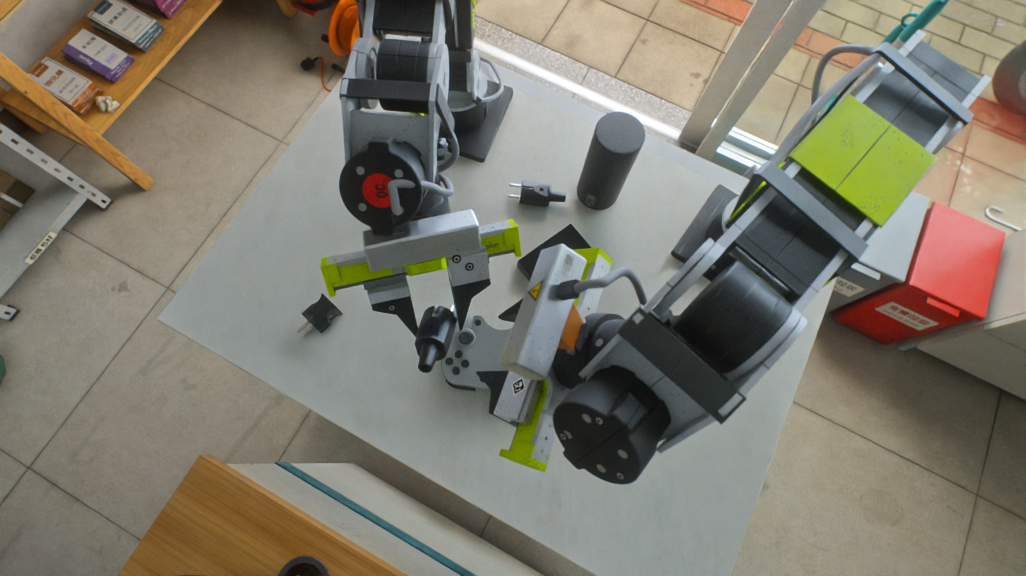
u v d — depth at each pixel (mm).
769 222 333
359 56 426
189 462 1558
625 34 2074
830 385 1667
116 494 1528
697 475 735
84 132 1529
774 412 763
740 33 1453
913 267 1417
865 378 1676
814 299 817
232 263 816
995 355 1462
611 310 805
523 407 423
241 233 831
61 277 1723
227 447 1573
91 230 1776
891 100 378
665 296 320
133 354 1652
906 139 361
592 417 318
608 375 335
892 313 1540
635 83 2003
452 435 744
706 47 2062
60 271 1730
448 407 756
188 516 676
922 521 1550
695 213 858
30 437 1570
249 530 673
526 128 901
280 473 894
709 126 1803
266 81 1972
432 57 426
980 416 1647
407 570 750
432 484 1554
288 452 1572
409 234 424
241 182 1842
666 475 734
